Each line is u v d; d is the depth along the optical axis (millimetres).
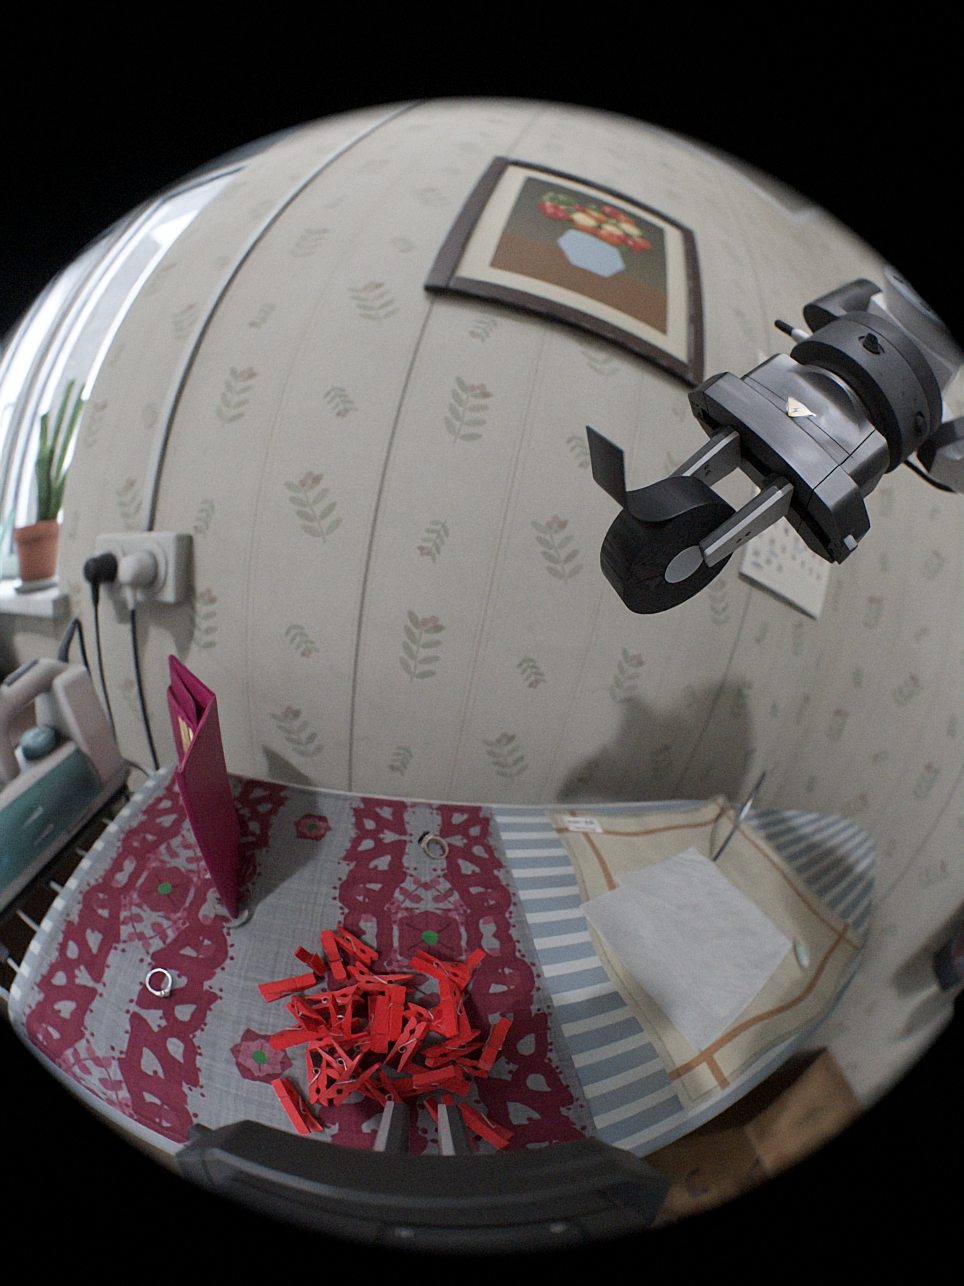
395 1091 78
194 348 184
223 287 149
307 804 291
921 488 217
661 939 202
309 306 205
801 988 123
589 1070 106
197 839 132
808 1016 93
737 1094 58
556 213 160
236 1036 86
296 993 128
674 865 289
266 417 254
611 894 251
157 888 148
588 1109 79
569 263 208
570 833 329
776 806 612
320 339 229
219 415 238
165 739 353
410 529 327
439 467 309
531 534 348
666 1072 95
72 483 197
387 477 304
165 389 200
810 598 434
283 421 260
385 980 144
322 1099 67
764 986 140
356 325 230
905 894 205
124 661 306
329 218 132
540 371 281
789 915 208
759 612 433
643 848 317
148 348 160
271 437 264
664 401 305
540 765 454
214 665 337
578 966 185
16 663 239
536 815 352
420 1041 112
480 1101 87
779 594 429
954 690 204
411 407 280
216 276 138
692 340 255
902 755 314
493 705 411
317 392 256
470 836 303
